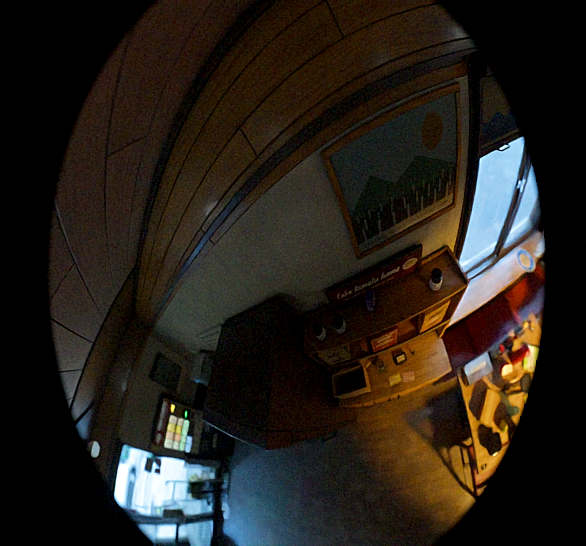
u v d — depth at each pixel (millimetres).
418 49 160
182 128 315
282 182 449
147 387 1445
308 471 1384
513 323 481
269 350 626
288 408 564
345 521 825
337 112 308
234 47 208
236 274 724
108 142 113
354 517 814
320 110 316
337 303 776
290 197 481
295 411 596
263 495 1390
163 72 135
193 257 644
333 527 830
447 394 951
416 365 802
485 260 633
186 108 271
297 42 212
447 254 524
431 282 504
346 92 279
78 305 168
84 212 118
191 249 625
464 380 595
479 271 660
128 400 1099
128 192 269
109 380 837
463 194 368
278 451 1731
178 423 1472
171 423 1383
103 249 247
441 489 506
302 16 170
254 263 673
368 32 174
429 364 741
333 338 739
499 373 397
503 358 406
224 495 1541
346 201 470
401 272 617
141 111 151
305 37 203
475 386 514
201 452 1567
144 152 246
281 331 701
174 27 82
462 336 870
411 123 285
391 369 910
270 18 172
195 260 670
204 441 1731
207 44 167
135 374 1337
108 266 318
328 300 762
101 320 380
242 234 576
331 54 225
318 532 848
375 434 1251
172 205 478
